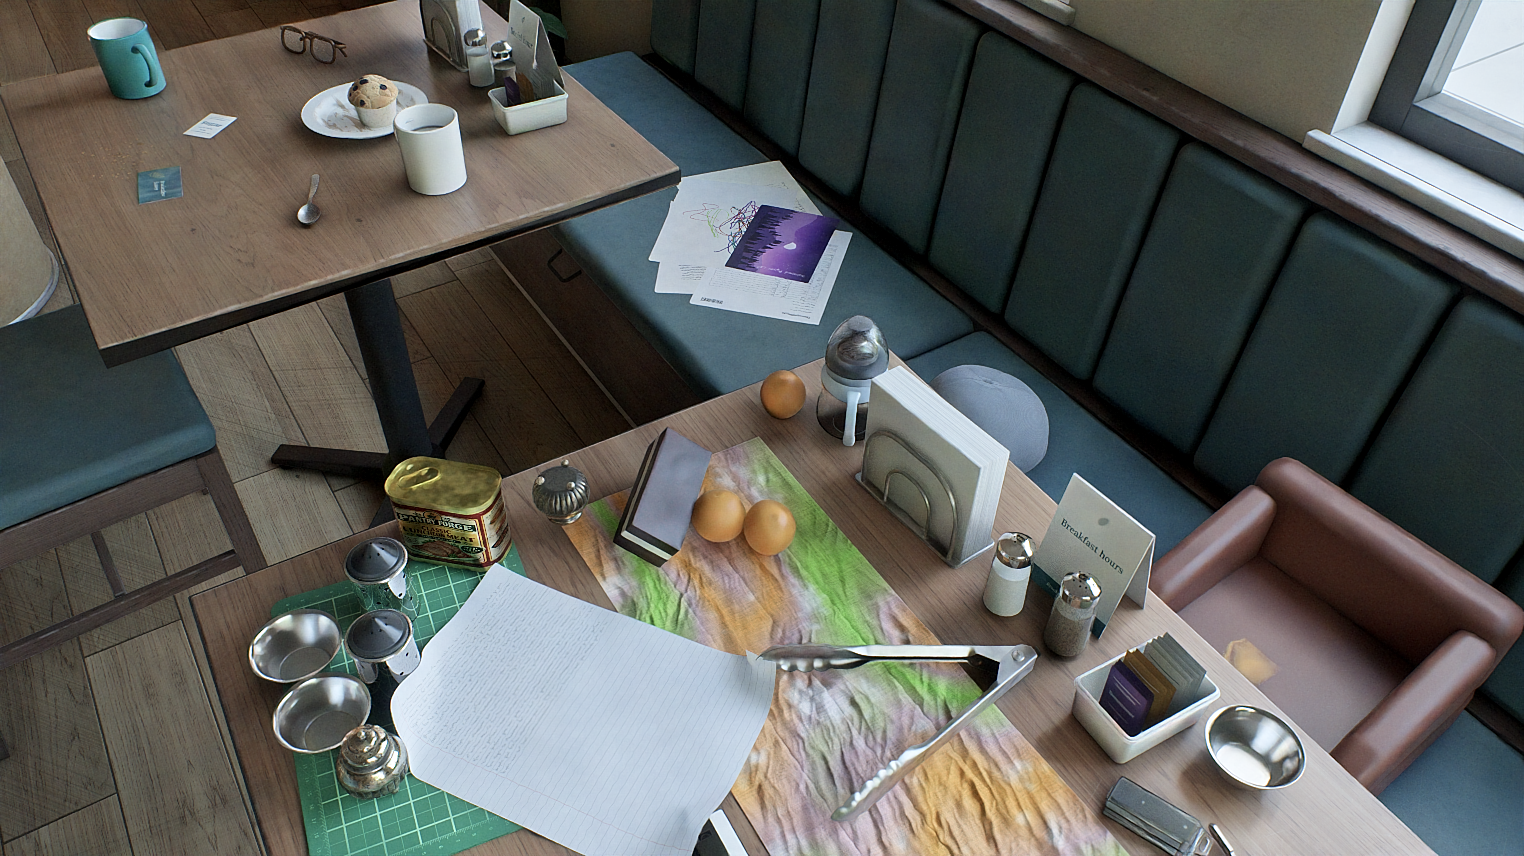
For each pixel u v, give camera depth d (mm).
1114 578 983
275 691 956
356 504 2143
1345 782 910
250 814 1681
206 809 1685
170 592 1754
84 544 2059
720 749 919
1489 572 1287
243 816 1678
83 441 1592
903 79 1879
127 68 1684
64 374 1697
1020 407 1529
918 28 1817
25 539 1557
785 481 1147
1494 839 1189
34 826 1662
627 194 1577
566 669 974
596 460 1166
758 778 903
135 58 1682
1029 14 1685
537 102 1640
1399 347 1300
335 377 2410
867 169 2023
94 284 1374
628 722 939
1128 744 890
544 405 2356
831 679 972
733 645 997
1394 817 889
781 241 1983
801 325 1813
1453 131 1324
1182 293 1529
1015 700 962
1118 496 1546
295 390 2378
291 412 2330
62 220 1475
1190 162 1465
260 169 1576
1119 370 1658
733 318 1824
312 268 1406
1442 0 1282
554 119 1673
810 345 1776
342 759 860
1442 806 1215
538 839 864
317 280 1389
